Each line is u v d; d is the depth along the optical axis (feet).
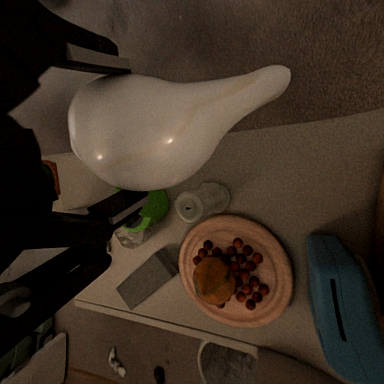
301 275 1.182
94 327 6.599
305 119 3.680
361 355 0.761
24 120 6.529
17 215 0.282
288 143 1.119
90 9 5.074
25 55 0.267
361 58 3.360
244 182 1.235
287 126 1.112
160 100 0.384
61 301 0.358
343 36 3.411
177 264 1.494
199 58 4.251
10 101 0.244
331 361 0.803
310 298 1.075
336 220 1.082
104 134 0.383
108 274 1.776
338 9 3.425
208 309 1.387
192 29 4.233
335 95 3.486
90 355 6.777
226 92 0.393
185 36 4.304
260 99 0.400
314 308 0.963
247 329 1.352
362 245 1.057
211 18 4.073
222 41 4.042
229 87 0.393
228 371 3.932
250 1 3.809
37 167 0.293
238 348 1.395
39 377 6.620
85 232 0.372
